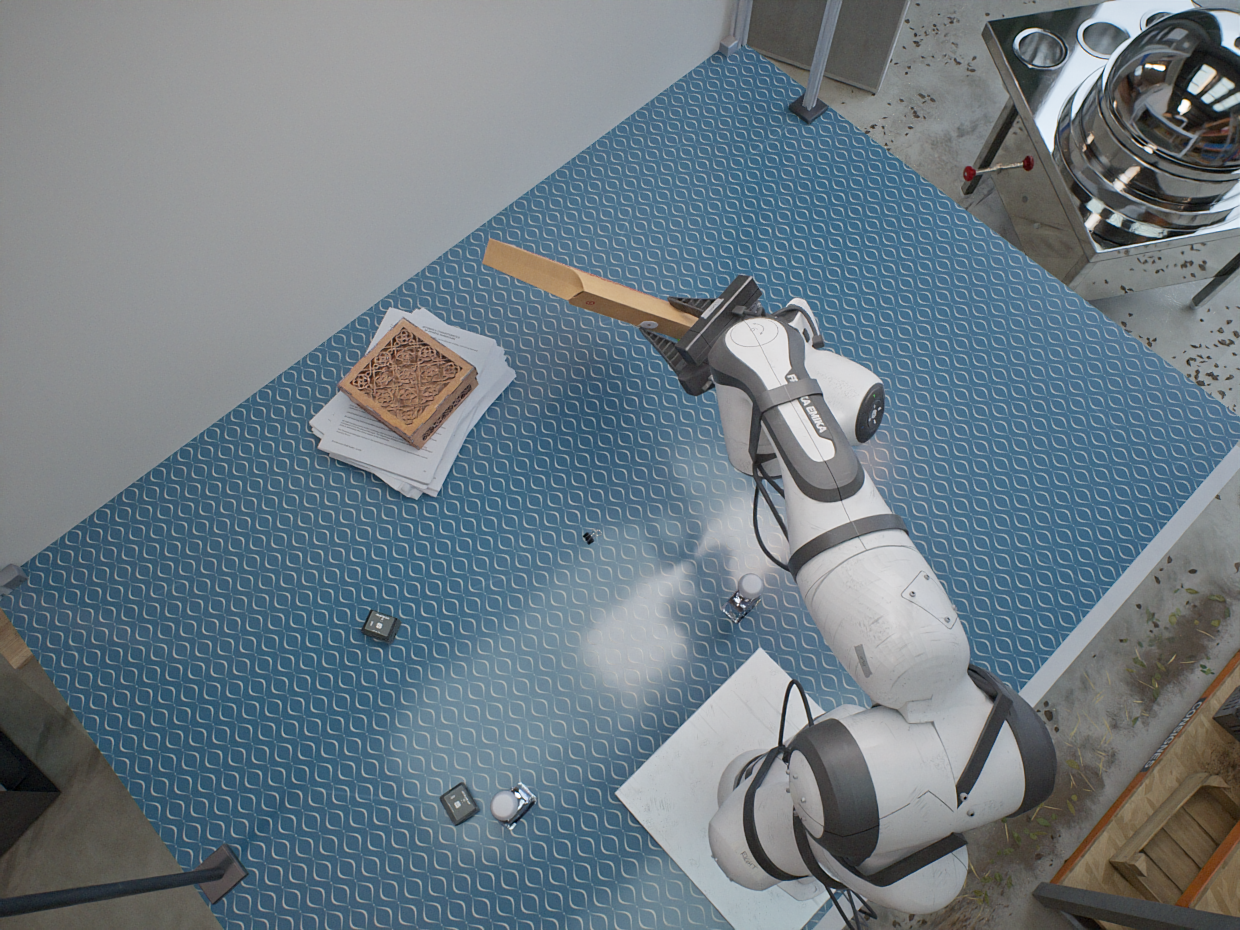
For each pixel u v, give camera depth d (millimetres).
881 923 2027
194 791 1330
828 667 1399
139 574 1454
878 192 1740
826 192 1740
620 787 1324
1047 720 2194
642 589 1446
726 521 1489
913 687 664
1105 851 1992
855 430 920
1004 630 1421
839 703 1379
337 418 1505
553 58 1516
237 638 1415
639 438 1545
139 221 1158
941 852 687
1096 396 1576
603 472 1521
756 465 912
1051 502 1502
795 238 1700
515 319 1633
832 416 793
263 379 1567
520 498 1504
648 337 1152
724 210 1724
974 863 2074
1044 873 2066
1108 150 2144
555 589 1445
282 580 1450
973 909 2038
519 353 1607
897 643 661
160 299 1274
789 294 1654
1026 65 2368
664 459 1530
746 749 1344
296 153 1264
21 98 946
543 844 1304
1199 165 2038
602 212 1722
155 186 1138
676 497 1505
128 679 1391
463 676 1394
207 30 1041
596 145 1782
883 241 1698
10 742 2148
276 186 1280
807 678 1393
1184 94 1971
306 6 1111
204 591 1443
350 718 1370
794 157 1772
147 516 1491
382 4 1190
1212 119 1963
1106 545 1474
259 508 1496
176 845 1303
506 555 1467
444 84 1376
